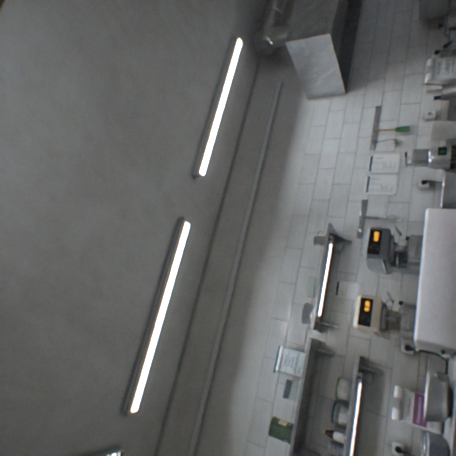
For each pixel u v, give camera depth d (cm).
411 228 251.9
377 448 216.2
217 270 315.5
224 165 339.0
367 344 238.8
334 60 283.4
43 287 187.7
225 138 336.8
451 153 235.7
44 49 178.4
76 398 211.4
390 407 220.5
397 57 306.6
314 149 312.7
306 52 282.3
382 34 322.4
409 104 286.0
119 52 219.6
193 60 284.8
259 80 375.3
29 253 179.7
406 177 266.3
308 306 249.0
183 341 302.4
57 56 184.7
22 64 169.7
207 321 302.1
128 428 251.9
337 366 242.6
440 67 265.4
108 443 236.4
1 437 174.4
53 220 189.8
